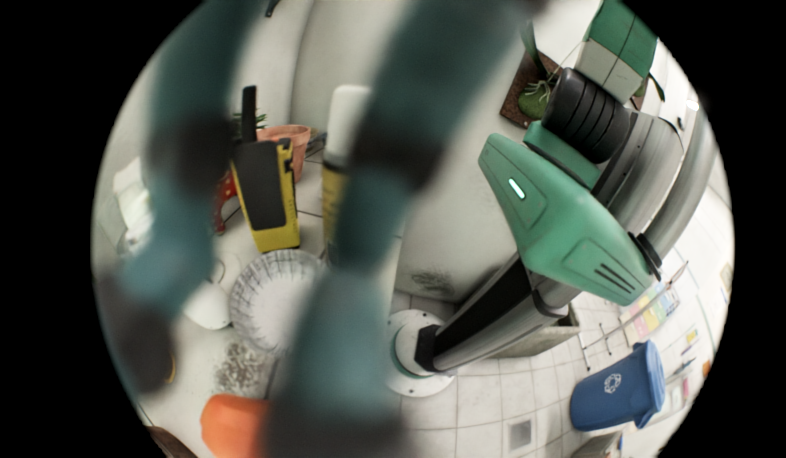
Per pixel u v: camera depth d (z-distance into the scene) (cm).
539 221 11.5
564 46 19.3
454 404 69.8
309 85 38.7
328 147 10.4
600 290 12.2
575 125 13.8
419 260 90.8
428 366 69.5
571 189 8.9
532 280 34.7
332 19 22.3
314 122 48.3
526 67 29.1
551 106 14.4
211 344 9.2
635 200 12.7
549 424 59.0
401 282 104.9
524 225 13.2
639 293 11.2
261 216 13.8
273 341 12.3
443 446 51.9
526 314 32.9
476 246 81.5
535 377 86.0
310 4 15.0
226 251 16.8
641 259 9.1
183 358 5.9
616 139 10.3
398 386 68.6
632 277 10.0
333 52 31.5
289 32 19.5
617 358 102.5
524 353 88.8
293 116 45.8
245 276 12.7
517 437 54.8
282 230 17.4
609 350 108.5
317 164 39.1
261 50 16.9
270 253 14.9
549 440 49.5
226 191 15.7
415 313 99.0
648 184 10.0
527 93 34.2
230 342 10.6
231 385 7.9
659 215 7.8
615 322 150.7
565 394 75.5
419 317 97.9
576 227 8.9
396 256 25.5
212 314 9.0
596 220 8.2
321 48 29.8
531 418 63.9
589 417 45.5
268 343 11.7
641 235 10.8
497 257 85.3
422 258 89.7
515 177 16.2
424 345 76.4
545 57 24.4
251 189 11.5
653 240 8.7
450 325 69.3
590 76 8.4
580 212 8.4
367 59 34.4
